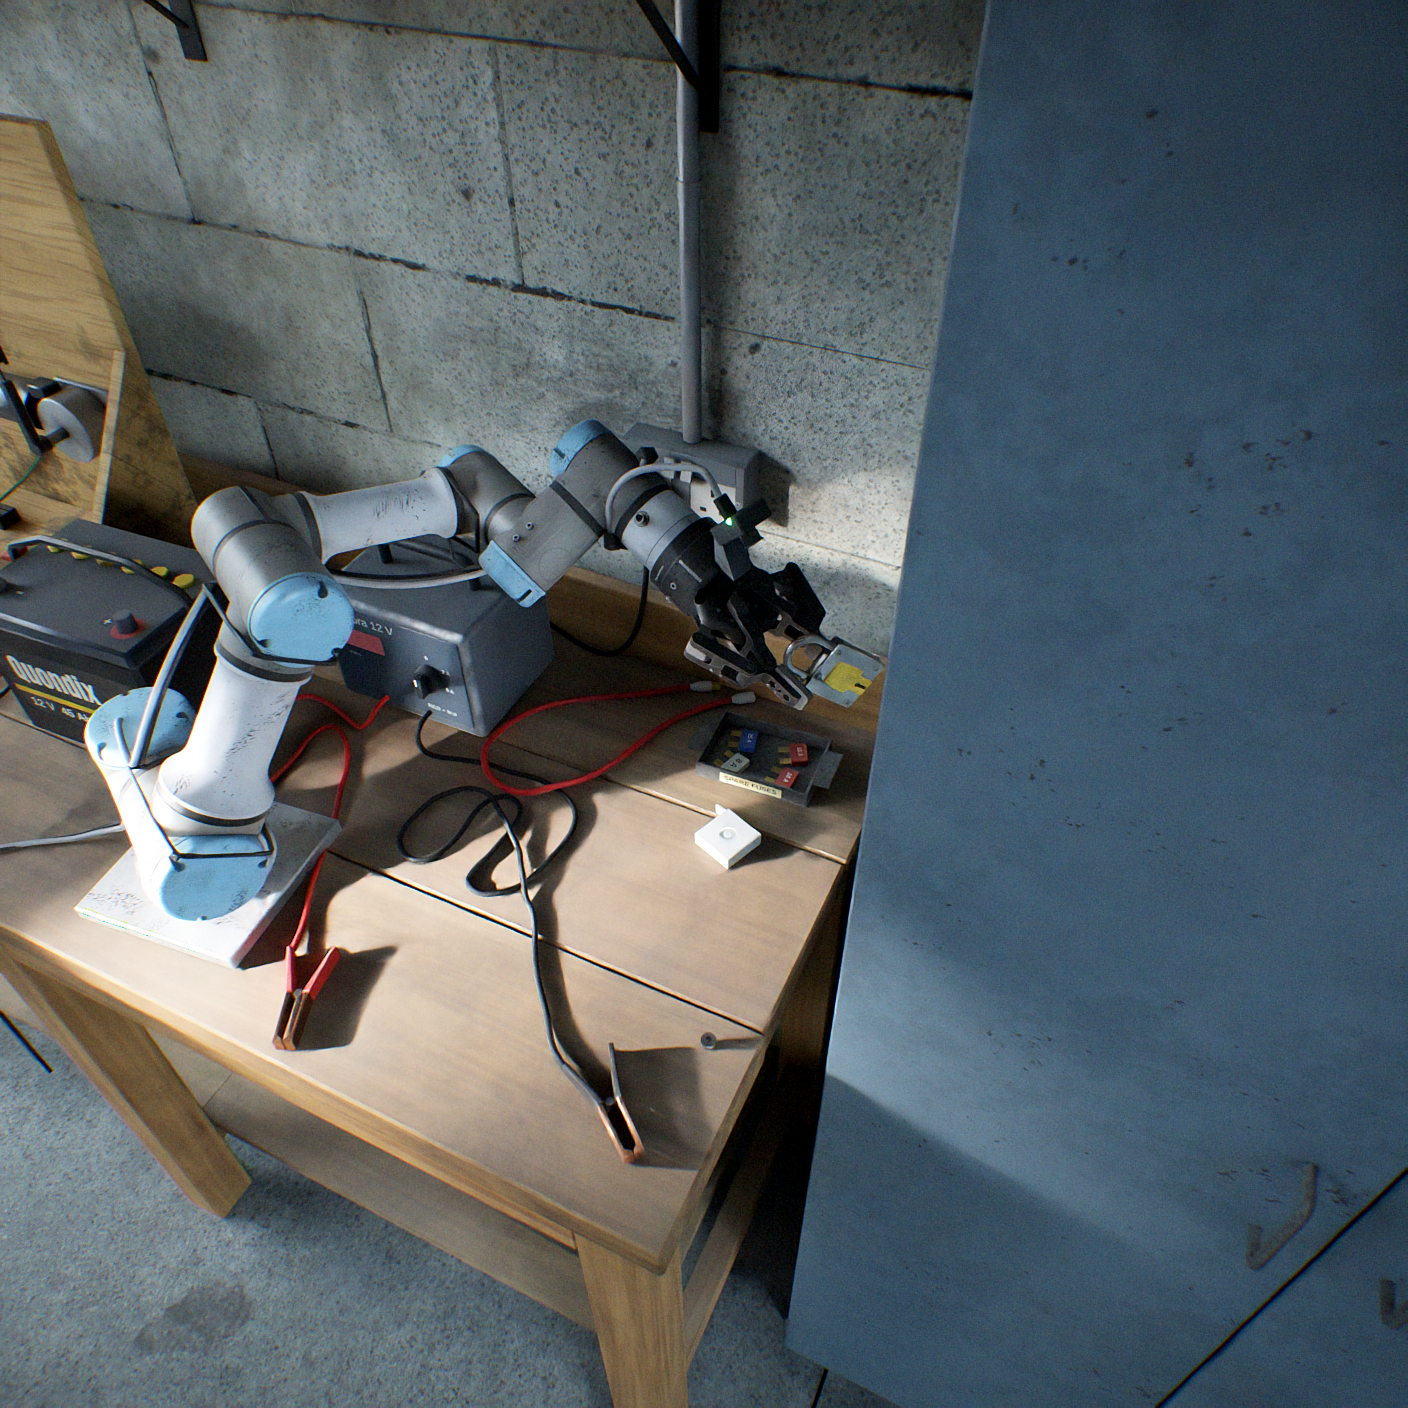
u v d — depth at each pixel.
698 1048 0.966
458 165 1.067
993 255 0.458
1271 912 0.623
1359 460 0.447
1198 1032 0.717
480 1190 0.987
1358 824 0.560
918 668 0.621
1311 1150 0.744
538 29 0.945
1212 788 0.585
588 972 1.023
